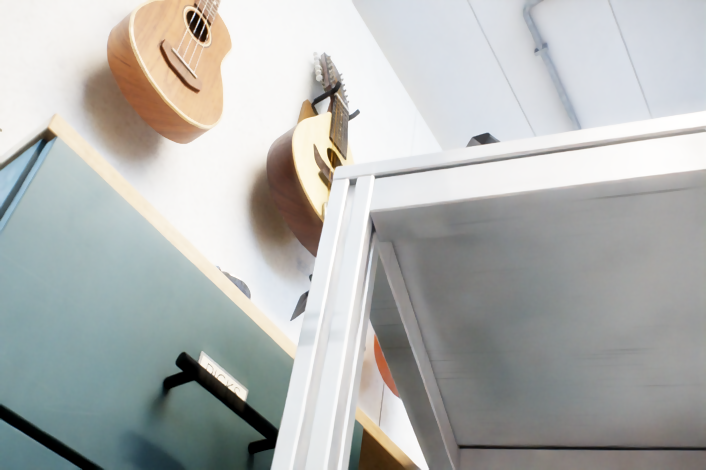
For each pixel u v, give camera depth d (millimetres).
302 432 434
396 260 623
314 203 1284
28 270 474
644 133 493
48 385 465
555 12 2221
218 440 584
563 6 2202
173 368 561
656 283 599
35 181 496
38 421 452
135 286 549
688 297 605
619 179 476
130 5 1217
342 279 497
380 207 535
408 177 547
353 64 1932
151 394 536
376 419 1564
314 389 453
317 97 1573
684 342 650
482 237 593
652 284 601
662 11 2163
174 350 567
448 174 534
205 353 596
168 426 542
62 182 515
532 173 506
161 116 1060
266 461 627
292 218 1304
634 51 2274
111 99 1123
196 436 564
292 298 1405
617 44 2266
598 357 689
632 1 2155
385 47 2410
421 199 526
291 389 451
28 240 479
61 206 509
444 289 652
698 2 2124
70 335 489
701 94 2347
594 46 2284
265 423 576
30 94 992
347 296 486
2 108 948
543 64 2360
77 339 493
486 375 745
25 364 455
